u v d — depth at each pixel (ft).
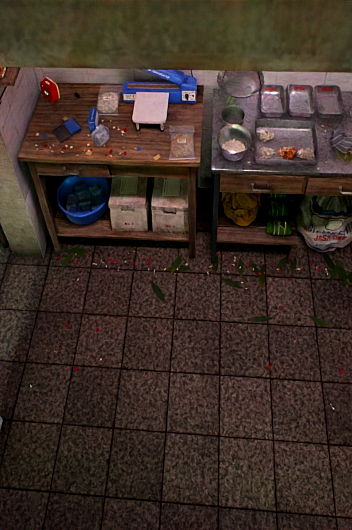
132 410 8.659
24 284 10.201
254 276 10.087
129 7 0.340
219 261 10.323
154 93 9.069
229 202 9.806
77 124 8.987
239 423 8.461
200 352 9.211
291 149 8.466
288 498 7.786
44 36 0.360
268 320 9.523
